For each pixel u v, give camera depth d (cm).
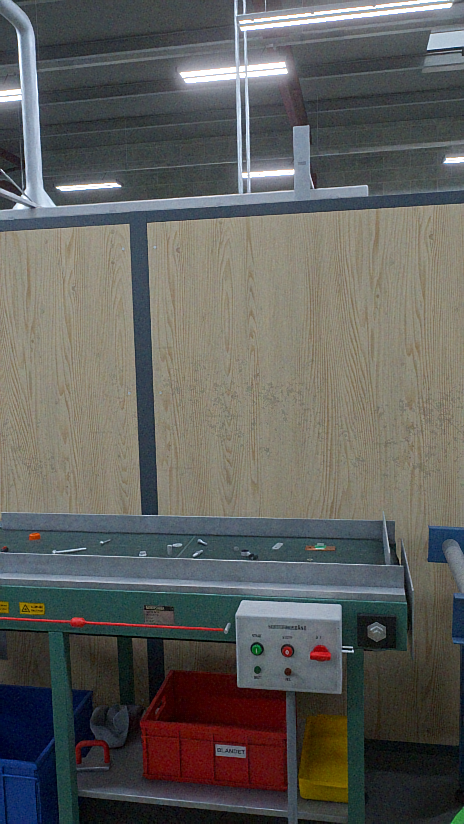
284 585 162.7
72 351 228.7
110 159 1370.4
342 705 225.4
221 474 224.0
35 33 876.3
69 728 175.0
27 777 184.2
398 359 209.6
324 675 150.5
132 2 804.2
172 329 221.6
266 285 214.4
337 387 214.0
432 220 203.3
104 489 232.2
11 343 232.4
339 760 189.3
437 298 205.5
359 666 158.2
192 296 219.1
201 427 223.5
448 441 209.7
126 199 1373.6
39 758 186.0
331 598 158.1
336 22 847.3
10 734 228.5
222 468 223.8
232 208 213.6
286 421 218.1
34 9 814.7
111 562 171.7
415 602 217.1
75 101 1071.1
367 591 157.3
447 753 220.7
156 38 889.6
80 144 1354.8
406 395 210.4
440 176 1261.1
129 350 225.0
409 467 212.7
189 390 222.8
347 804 171.8
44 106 1138.9
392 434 212.5
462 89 1104.4
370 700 223.4
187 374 222.3
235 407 220.7
